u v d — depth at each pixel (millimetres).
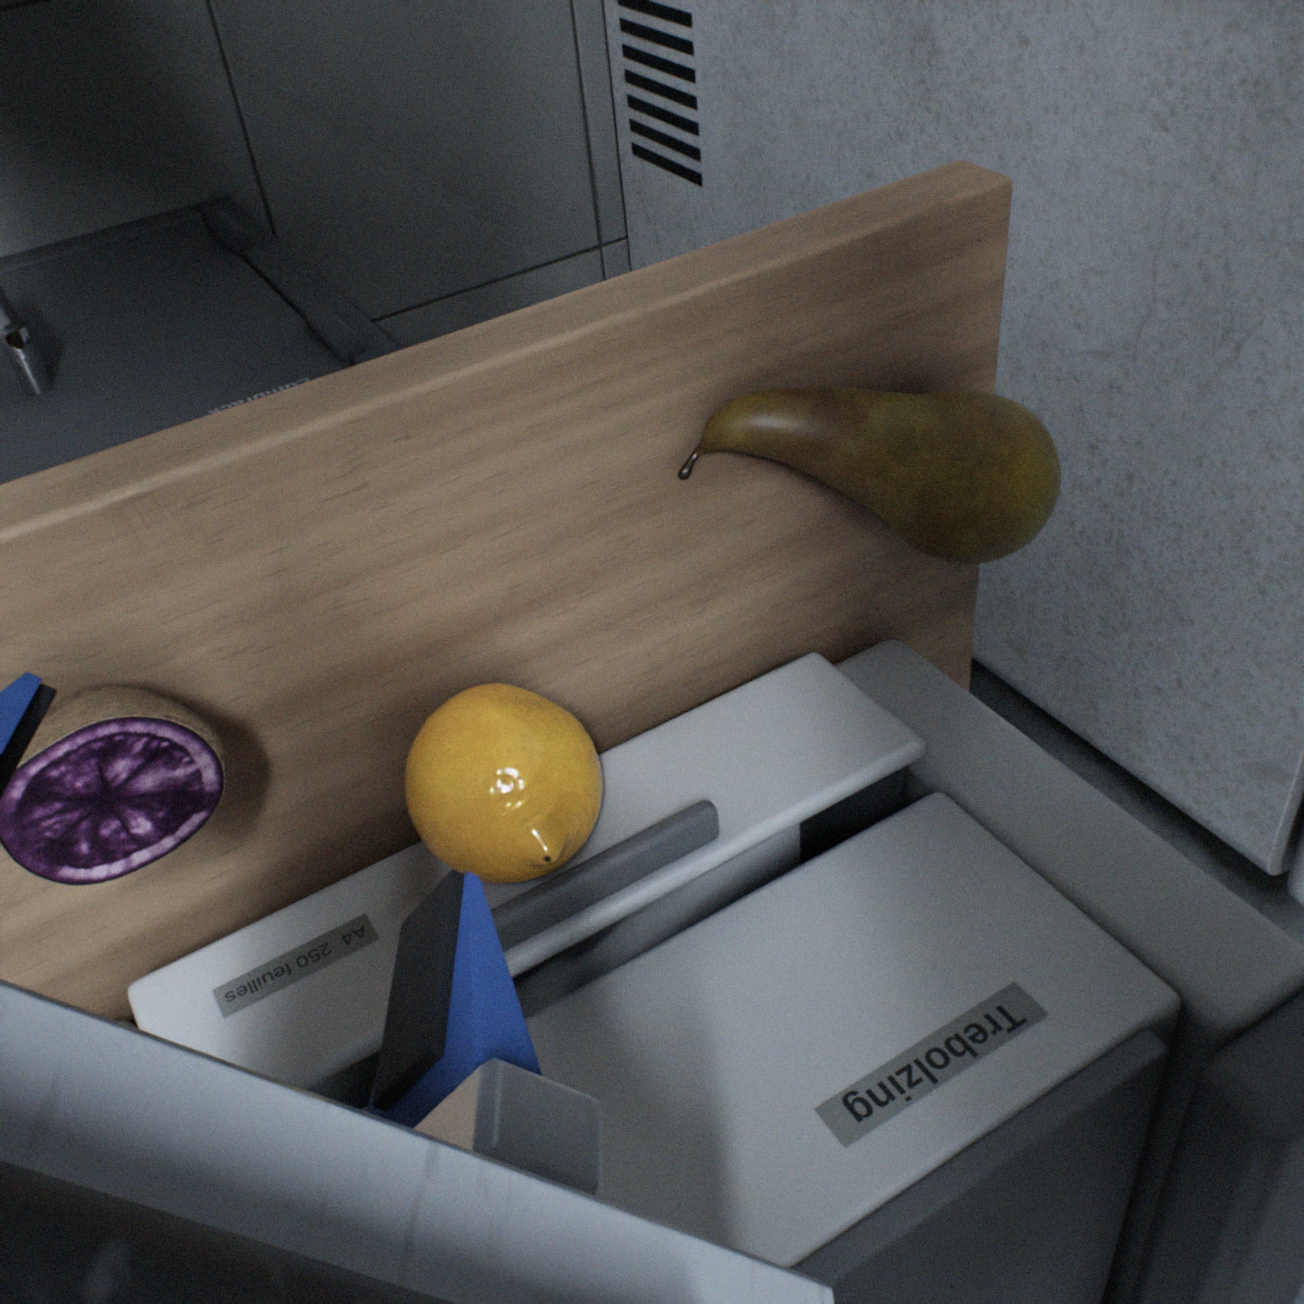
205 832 408
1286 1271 432
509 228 1198
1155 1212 450
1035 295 782
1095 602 845
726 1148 362
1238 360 676
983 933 409
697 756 454
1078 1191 394
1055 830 438
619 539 435
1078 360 773
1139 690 842
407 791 397
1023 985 393
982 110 761
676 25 999
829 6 840
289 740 406
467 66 1103
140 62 975
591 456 411
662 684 482
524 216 1200
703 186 1055
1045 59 707
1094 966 396
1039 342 795
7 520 332
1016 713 1103
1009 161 758
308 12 1017
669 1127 368
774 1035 388
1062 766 462
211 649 375
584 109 1178
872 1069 376
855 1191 349
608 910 406
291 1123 101
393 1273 98
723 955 412
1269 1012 384
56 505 335
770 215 989
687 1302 112
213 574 363
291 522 368
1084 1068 371
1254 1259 399
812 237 421
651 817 434
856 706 466
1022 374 819
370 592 394
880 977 400
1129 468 772
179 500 347
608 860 403
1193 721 810
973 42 747
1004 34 725
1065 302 764
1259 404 676
